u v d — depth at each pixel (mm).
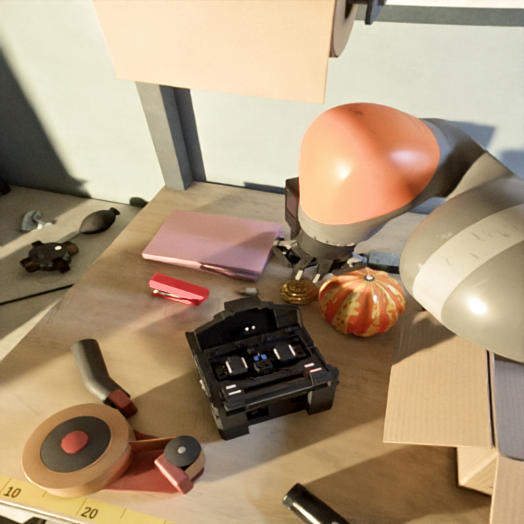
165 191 1077
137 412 699
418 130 468
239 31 537
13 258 1117
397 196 478
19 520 1167
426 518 602
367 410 695
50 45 930
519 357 355
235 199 1053
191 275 890
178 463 592
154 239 921
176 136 972
